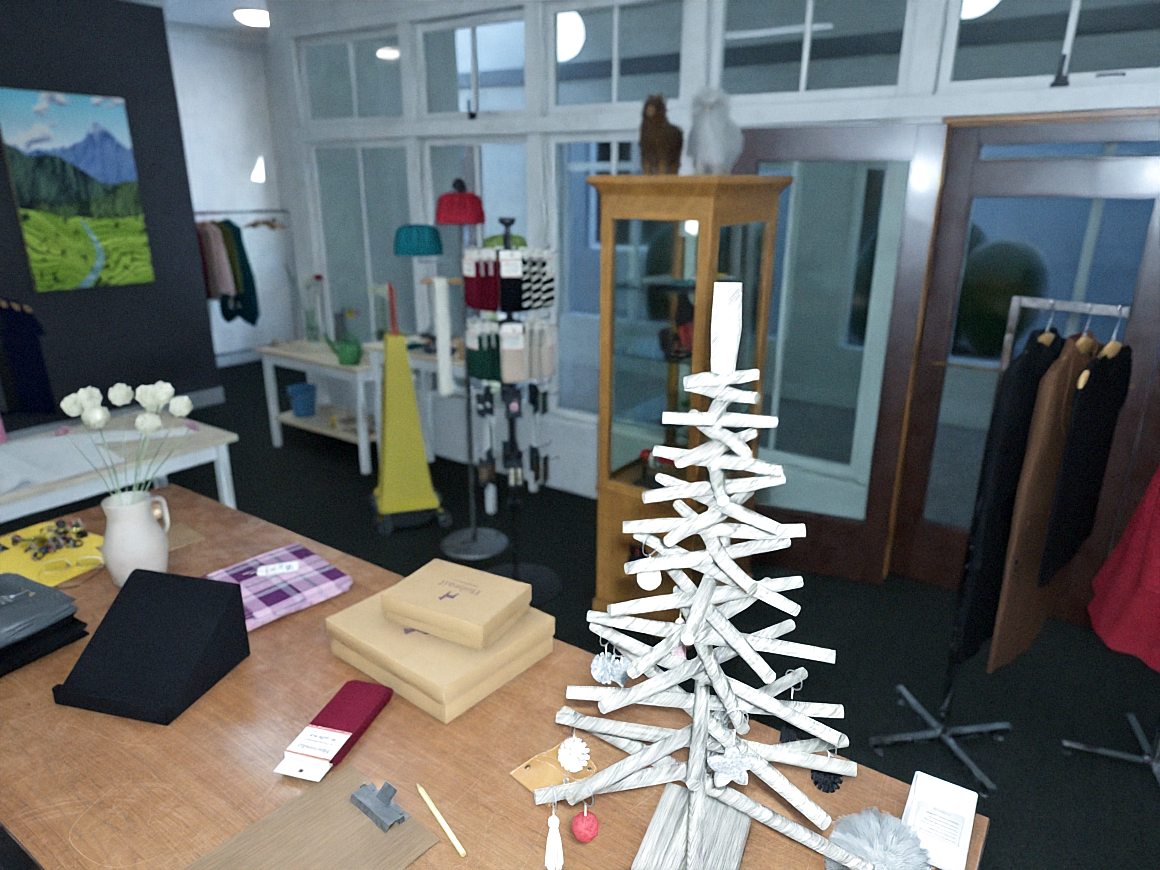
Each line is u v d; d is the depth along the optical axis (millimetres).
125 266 5709
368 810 1163
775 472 888
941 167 3107
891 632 3263
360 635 1484
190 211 6053
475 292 3042
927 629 3287
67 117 5252
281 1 5077
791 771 1255
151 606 1495
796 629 3279
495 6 4133
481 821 1155
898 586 3631
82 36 5272
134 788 1219
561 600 3493
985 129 3068
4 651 1492
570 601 3485
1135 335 2959
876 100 3191
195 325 6245
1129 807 2375
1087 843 2246
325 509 4441
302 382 7183
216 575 1799
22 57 5026
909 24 3110
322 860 1087
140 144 5678
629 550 3204
